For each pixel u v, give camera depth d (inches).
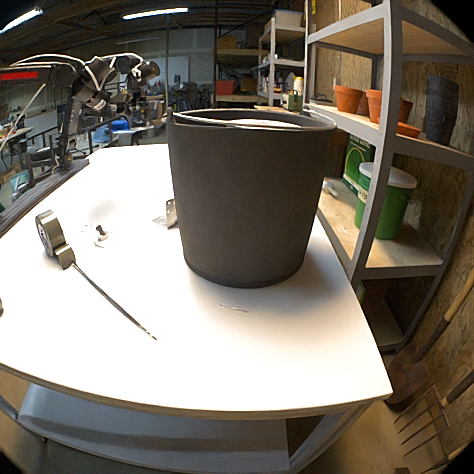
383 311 50.24
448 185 34.50
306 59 48.18
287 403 11.78
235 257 17.59
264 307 17.60
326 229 44.50
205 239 17.63
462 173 30.60
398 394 32.51
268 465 22.92
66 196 33.10
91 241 23.69
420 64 34.71
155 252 22.53
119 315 16.43
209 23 286.27
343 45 45.83
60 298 17.15
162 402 11.65
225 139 13.54
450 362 30.78
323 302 17.94
